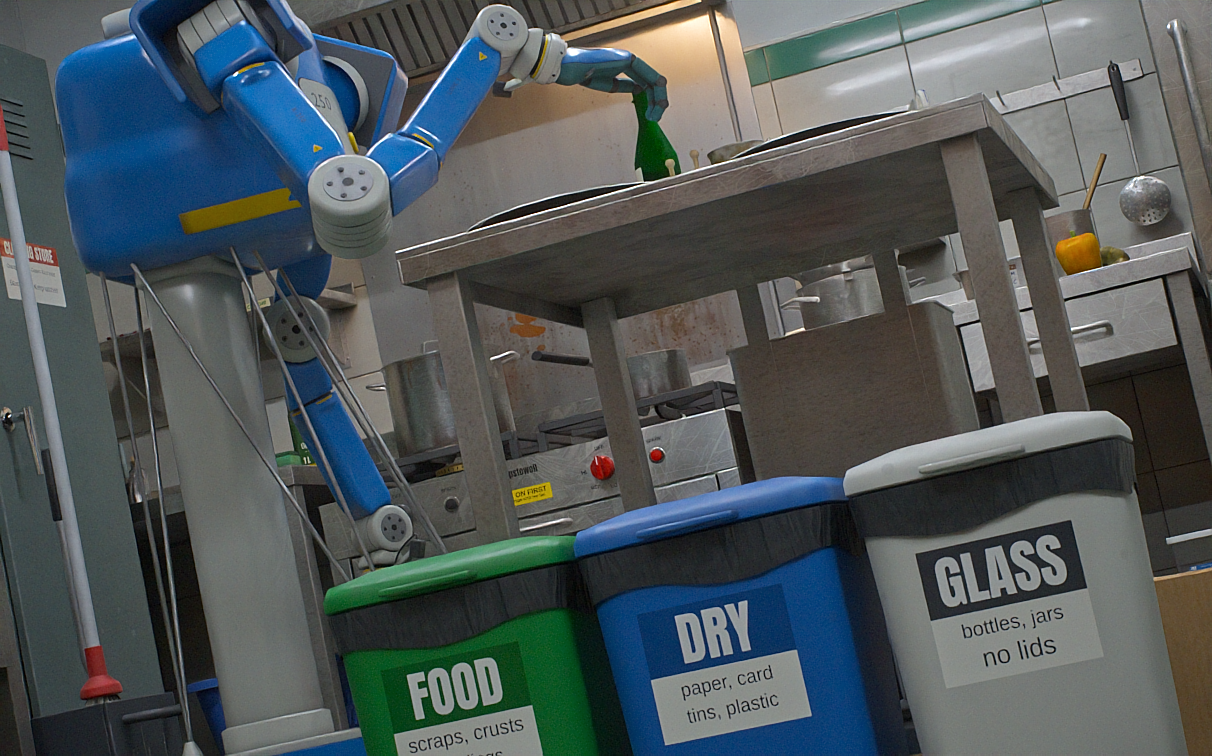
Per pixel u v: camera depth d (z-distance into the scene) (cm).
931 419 318.9
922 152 270.7
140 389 539.1
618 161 517.5
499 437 269.5
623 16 518.0
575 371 517.9
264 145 281.4
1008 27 494.2
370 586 234.8
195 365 305.7
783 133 507.3
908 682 221.1
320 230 275.0
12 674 371.6
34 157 459.7
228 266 312.4
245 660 301.3
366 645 234.8
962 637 218.2
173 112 300.6
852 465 322.2
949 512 218.5
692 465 442.1
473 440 266.9
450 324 268.5
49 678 419.6
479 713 231.7
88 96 303.5
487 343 524.3
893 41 501.3
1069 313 425.4
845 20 504.6
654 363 466.4
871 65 502.4
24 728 371.3
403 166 276.2
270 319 331.8
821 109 505.1
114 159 301.6
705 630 225.3
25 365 437.5
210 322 306.9
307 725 302.2
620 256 297.1
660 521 226.4
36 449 423.7
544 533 450.2
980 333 429.9
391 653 234.4
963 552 218.3
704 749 225.3
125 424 550.2
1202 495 477.5
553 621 231.1
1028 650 216.5
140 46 302.7
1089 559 215.3
